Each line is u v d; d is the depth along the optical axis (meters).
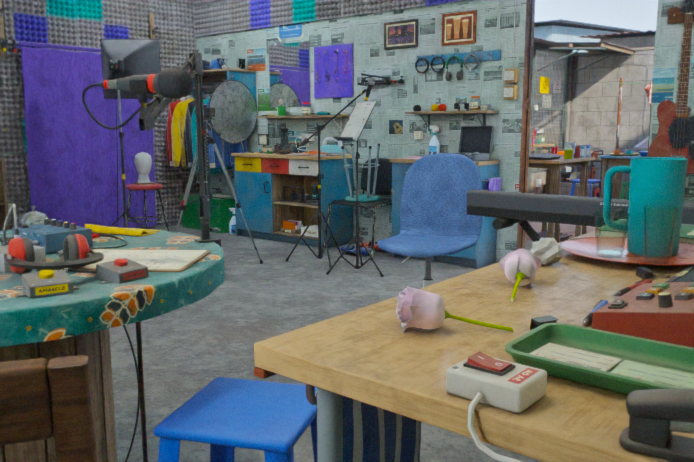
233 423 1.389
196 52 1.716
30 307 1.161
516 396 0.606
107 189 6.504
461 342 0.811
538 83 9.313
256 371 0.812
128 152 6.634
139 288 1.294
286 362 0.775
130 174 6.676
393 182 5.379
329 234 5.877
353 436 0.952
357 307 3.953
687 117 4.128
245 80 6.593
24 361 0.623
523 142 5.016
